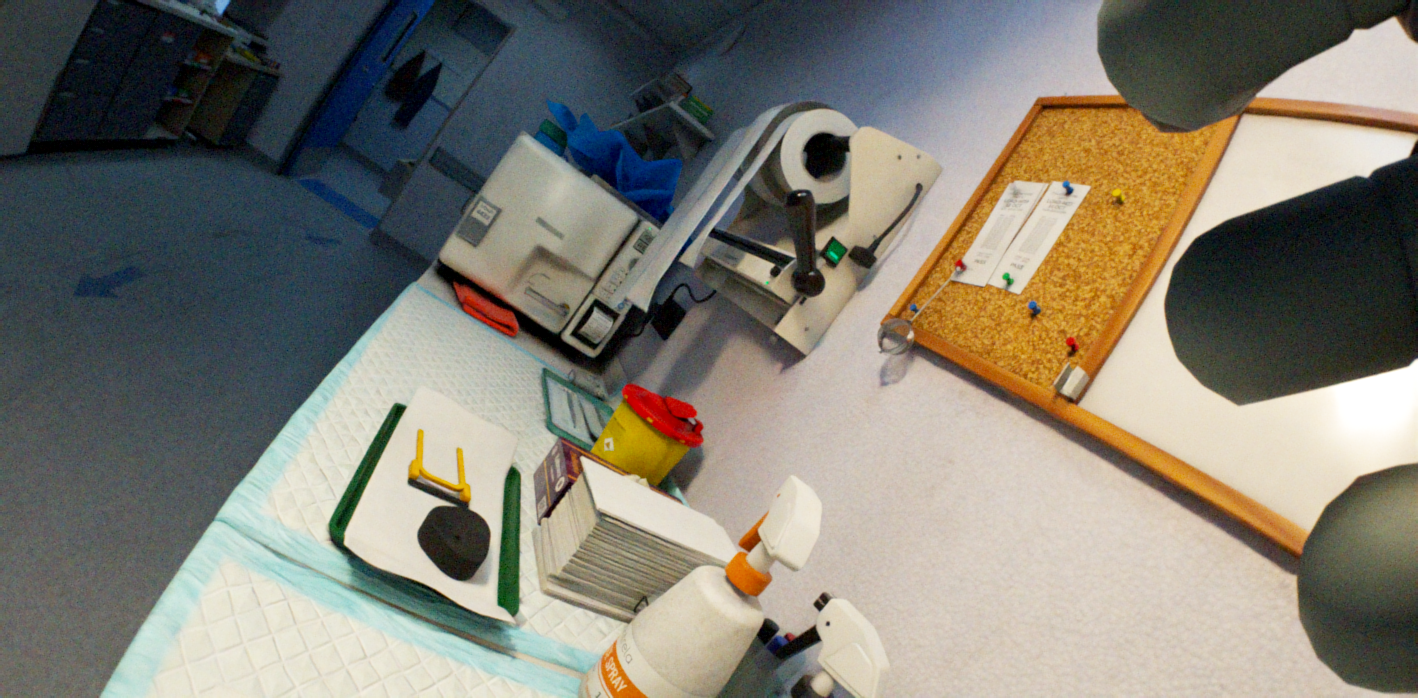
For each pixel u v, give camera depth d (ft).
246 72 11.024
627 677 1.410
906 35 3.975
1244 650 0.872
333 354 8.188
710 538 2.194
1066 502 1.431
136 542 3.372
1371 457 0.788
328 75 12.843
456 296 4.266
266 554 1.196
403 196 14.430
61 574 2.628
